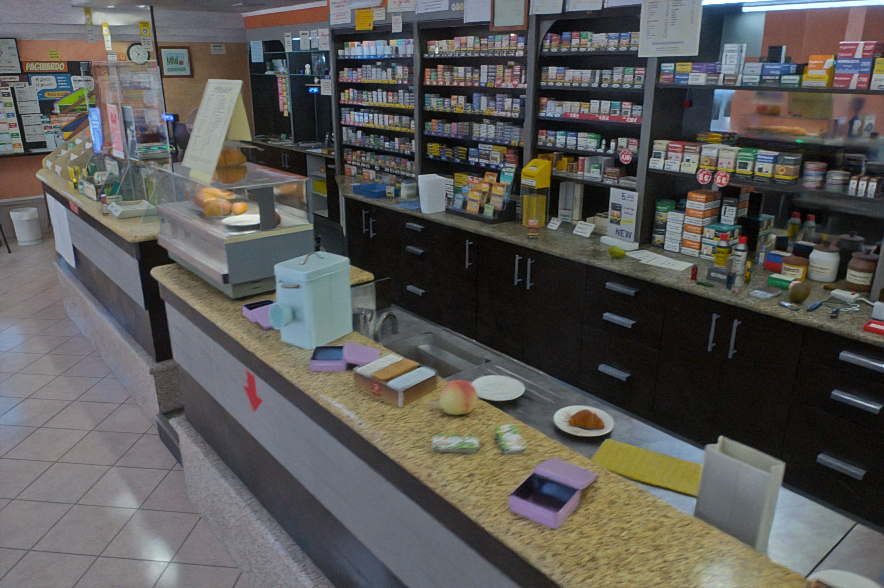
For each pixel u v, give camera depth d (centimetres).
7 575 252.6
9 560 260.4
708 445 132.0
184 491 303.7
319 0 667.8
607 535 112.3
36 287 583.2
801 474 262.2
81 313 468.5
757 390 269.5
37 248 708.0
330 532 186.4
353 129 557.6
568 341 346.3
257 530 227.9
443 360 226.2
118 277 359.3
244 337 195.8
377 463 150.4
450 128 450.5
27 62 718.4
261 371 195.2
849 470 243.8
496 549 121.2
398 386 153.4
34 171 750.7
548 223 394.0
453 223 396.2
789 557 129.5
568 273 336.4
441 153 468.5
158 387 338.7
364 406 155.0
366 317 234.9
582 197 385.7
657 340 302.7
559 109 373.4
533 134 389.2
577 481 120.1
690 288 281.3
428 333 240.4
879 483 239.6
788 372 257.8
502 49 397.5
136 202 370.7
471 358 223.5
